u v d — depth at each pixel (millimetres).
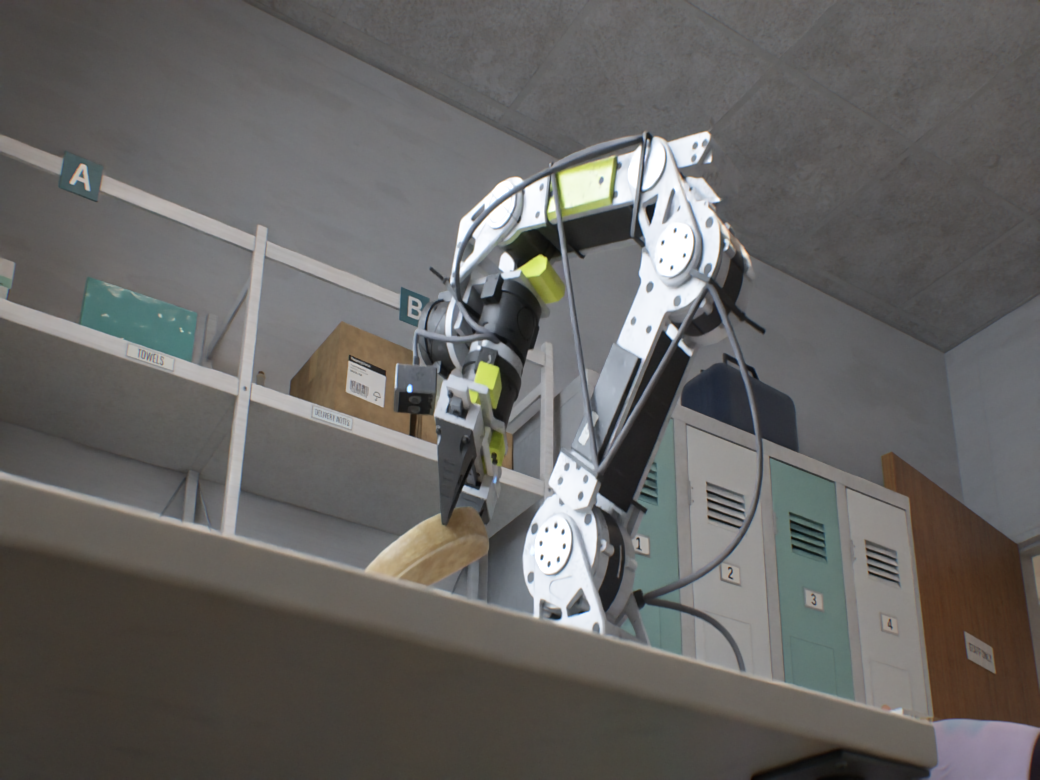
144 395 2359
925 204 3824
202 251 2868
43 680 650
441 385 1102
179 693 666
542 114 3513
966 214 3862
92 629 576
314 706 682
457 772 813
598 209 1068
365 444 2516
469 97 3459
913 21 3182
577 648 635
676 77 3374
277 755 783
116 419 2446
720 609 2795
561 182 1103
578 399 2797
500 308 1125
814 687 2894
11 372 2294
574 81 3396
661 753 757
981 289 4213
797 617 2935
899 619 3155
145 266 2770
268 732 734
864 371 4239
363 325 3069
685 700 667
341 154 3198
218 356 2806
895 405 4282
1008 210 3841
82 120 2792
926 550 3523
